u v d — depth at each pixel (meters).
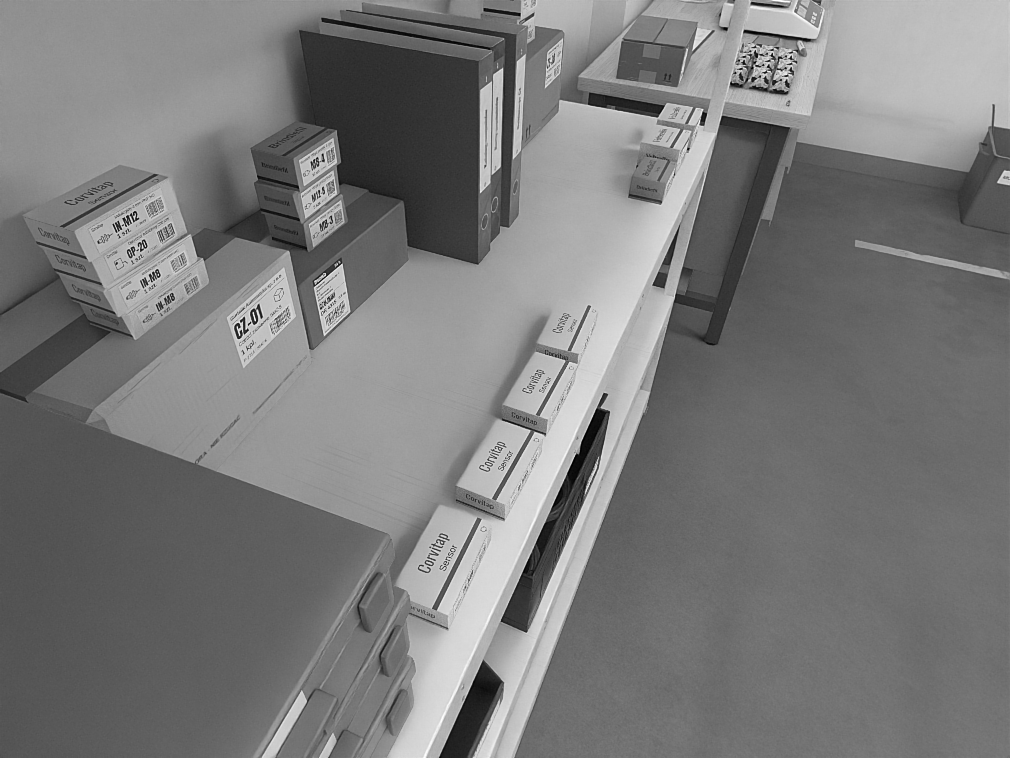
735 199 2.079
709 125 1.494
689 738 1.430
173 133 0.854
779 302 2.604
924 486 1.950
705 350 2.380
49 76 0.691
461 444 0.801
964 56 2.988
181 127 0.863
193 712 0.340
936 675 1.543
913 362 2.358
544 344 0.893
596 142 1.447
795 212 3.135
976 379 2.300
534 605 1.083
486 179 1.010
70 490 0.440
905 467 2.002
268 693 0.348
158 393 0.640
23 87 0.671
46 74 0.688
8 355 0.632
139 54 0.778
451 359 0.914
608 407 1.498
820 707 1.484
